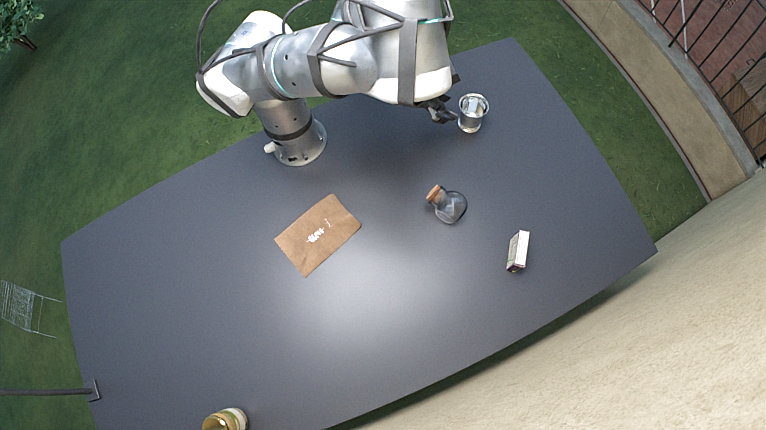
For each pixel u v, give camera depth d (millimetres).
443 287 877
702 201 1729
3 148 2180
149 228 963
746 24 2250
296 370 830
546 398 485
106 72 2277
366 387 812
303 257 915
